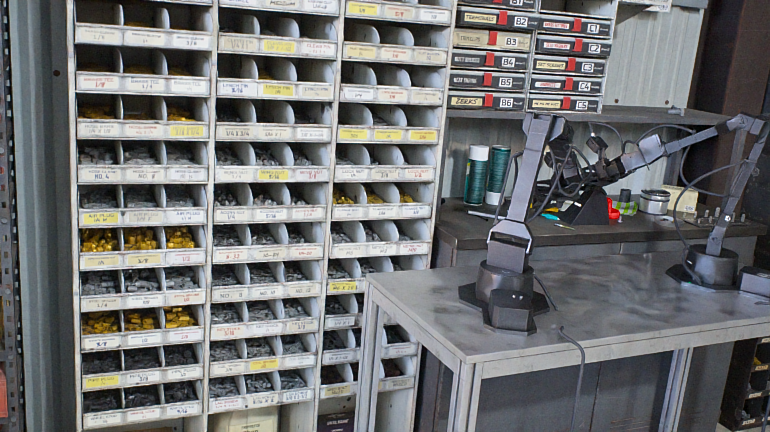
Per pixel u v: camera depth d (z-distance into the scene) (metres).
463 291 1.758
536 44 2.161
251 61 1.862
